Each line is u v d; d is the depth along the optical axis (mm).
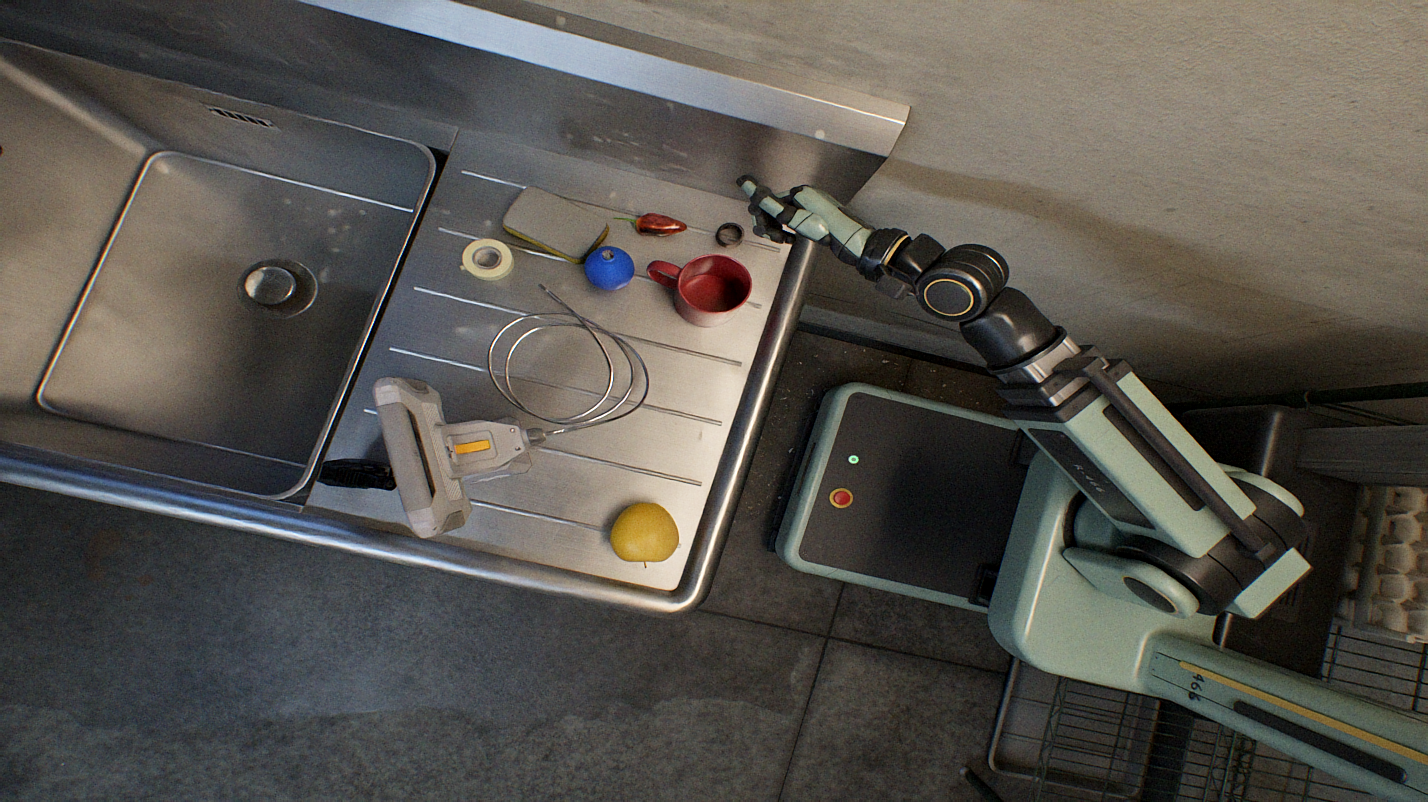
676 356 931
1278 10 506
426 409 674
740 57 711
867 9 601
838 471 1578
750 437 909
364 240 1213
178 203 1188
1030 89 658
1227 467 951
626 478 907
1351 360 1180
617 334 924
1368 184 687
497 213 926
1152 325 1229
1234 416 1007
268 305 1185
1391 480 882
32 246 1041
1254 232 829
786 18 636
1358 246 808
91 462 841
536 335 915
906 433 1604
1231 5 511
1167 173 747
